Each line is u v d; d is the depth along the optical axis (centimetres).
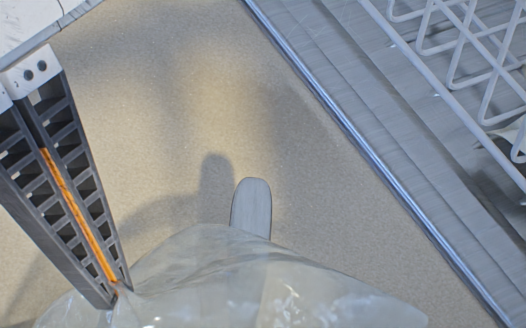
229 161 73.4
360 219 72.2
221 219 70.7
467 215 73.3
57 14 52.7
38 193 53.4
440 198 73.7
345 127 76.7
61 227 52.8
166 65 77.5
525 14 86.3
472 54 83.0
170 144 73.5
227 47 79.3
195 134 74.3
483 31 80.7
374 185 74.0
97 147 72.5
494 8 85.8
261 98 77.0
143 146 73.1
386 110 77.6
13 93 51.8
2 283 65.8
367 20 83.5
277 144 74.8
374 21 83.5
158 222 69.8
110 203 70.2
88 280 53.6
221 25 80.4
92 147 72.5
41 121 52.3
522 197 75.7
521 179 73.0
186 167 72.6
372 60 81.1
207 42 79.3
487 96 73.2
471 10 71.7
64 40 77.5
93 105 74.5
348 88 78.2
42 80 52.4
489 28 84.8
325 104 77.8
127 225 69.4
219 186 72.1
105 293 54.2
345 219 72.0
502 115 76.1
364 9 84.1
